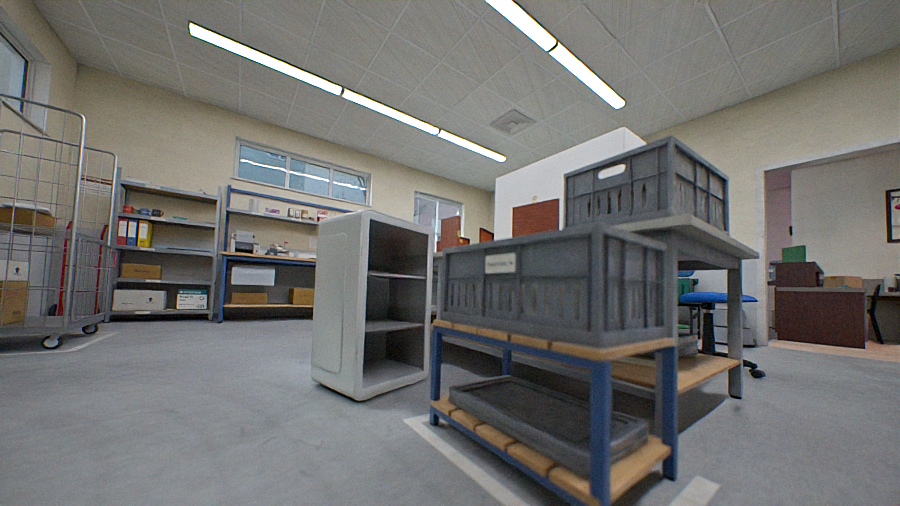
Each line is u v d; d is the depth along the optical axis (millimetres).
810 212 5305
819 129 3165
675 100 3694
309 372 1709
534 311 811
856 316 3544
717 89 3472
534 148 5047
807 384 1857
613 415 910
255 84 3692
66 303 2034
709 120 3924
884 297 4634
